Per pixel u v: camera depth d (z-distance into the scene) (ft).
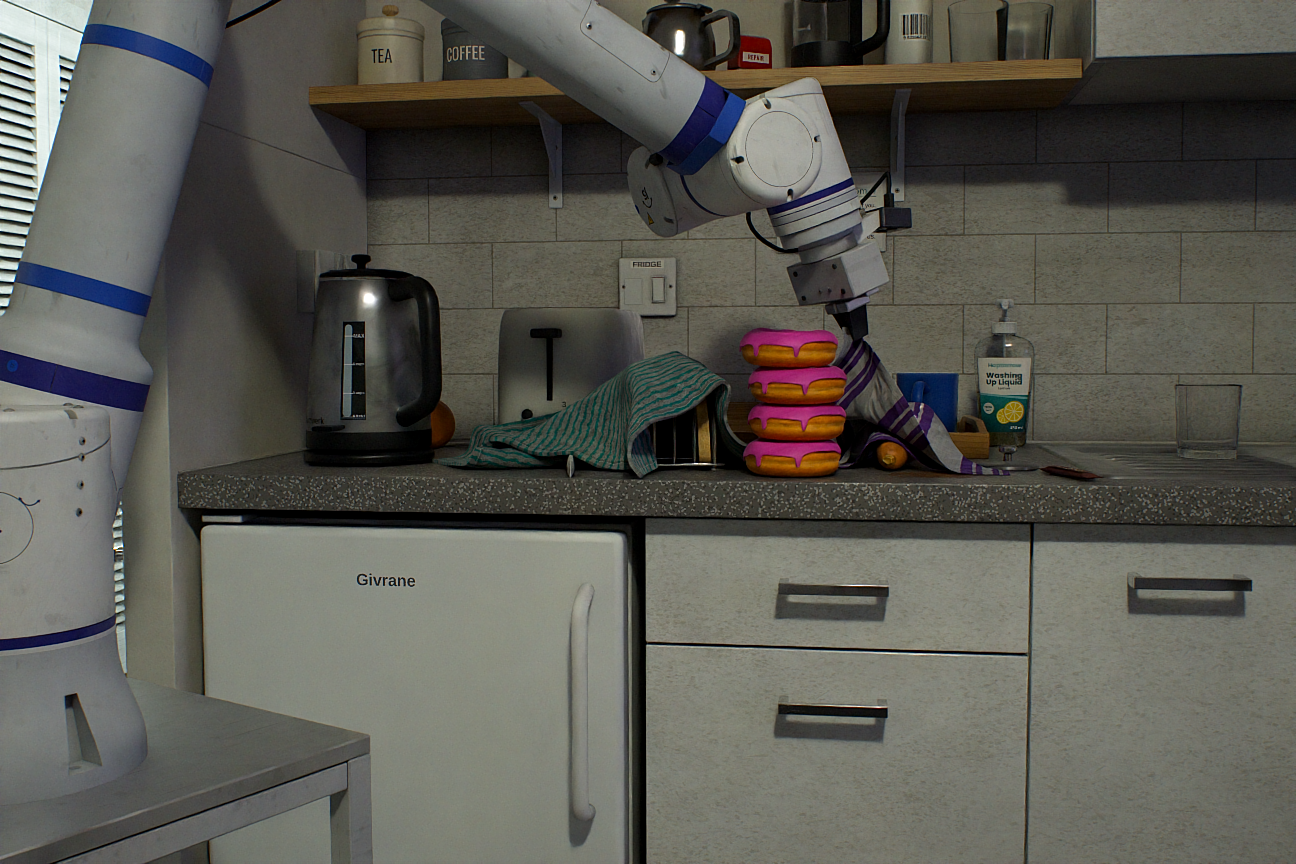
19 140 11.680
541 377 5.251
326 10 5.982
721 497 4.355
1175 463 5.014
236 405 5.123
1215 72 5.246
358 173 6.400
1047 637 4.293
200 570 4.838
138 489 4.635
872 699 4.396
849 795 4.427
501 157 6.388
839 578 4.390
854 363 4.835
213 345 4.931
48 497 3.108
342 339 4.939
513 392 5.284
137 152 3.757
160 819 3.035
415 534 4.554
